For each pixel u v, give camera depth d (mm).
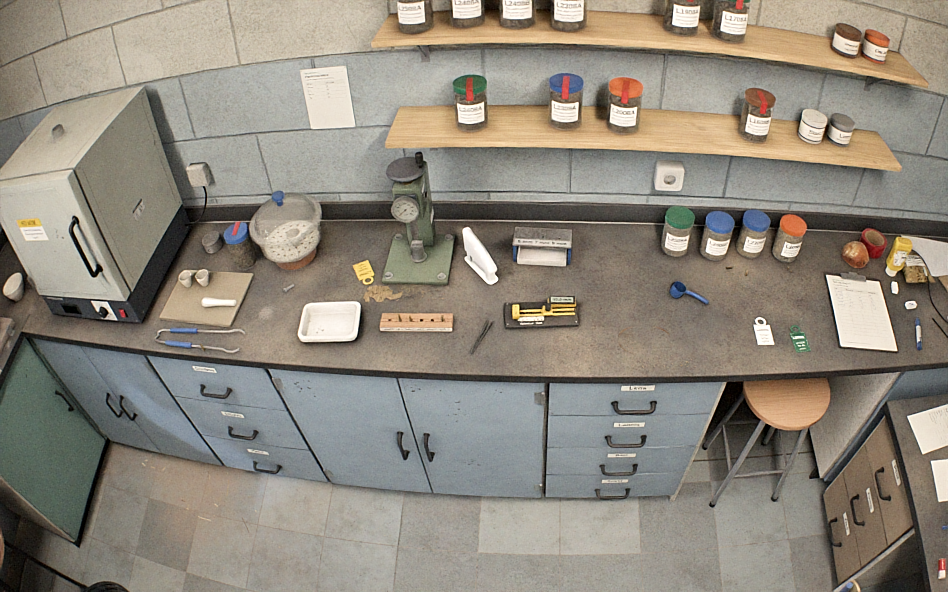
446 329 1678
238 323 1686
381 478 2096
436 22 1460
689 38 1409
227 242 1762
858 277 1833
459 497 2259
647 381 1599
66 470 1809
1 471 1361
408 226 1843
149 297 1691
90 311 1611
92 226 1359
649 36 1404
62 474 1773
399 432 1844
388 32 1423
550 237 1857
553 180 1927
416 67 1652
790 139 1650
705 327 1703
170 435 2027
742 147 1604
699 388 1666
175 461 2254
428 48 1603
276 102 1713
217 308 1709
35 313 1663
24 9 1307
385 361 1609
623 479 2051
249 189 1946
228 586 1876
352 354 1622
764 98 1545
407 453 1926
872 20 1465
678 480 2070
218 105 1705
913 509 1407
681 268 1870
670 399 1702
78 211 1296
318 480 2159
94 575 1753
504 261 1884
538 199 1979
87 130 1386
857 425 1911
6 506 1740
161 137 1773
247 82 1656
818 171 1863
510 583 2005
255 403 1791
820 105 1690
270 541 2051
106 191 1419
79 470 1908
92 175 1338
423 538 2124
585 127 1648
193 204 1986
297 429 1889
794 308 1753
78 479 1886
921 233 2003
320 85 1676
